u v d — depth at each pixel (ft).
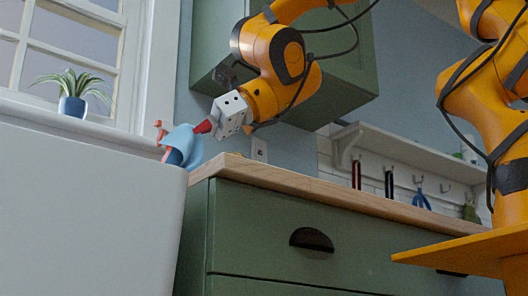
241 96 3.351
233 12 4.939
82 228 2.198
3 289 1.968
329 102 5.660
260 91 3.351
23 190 2.100
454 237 3.832
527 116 2.883
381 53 7.908
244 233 2.673
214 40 5.137
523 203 2.723
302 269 2.835
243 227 2.681
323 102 5.658
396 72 7.996
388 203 3.359
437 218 3.639
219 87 5.351
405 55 8.322
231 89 3.441
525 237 2.402
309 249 2.915
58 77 4.528
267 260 2.708
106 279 2.202
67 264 2.125
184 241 2.771
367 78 5.518
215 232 2.566
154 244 2.374
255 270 2.640
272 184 2.831
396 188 7.040
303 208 2.990
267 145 5.822
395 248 3.380
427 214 3.582
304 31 3.735
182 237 2.800
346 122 6.803
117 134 4.525
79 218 2.201
